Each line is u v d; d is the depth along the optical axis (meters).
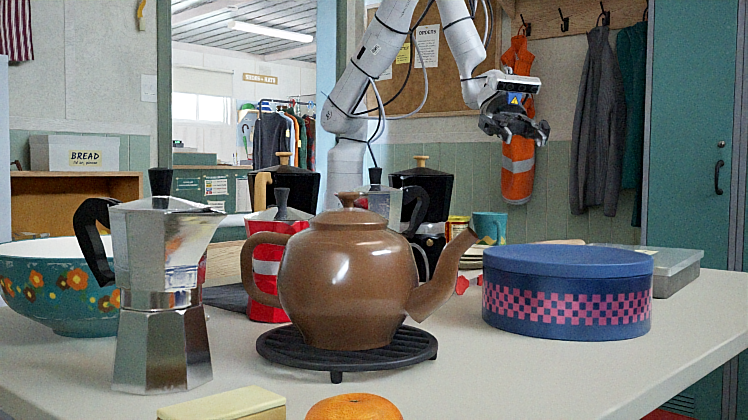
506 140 1.287
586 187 2.873
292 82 10.876
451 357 0.693
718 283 1.161
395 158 3.688
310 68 11.133
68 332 0.755
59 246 0.879
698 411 2.269
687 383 0.679
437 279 0.641
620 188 2.870
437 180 1.131
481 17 3.280
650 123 2.342
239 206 8.032
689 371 0.681
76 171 2.502
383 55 1.606
